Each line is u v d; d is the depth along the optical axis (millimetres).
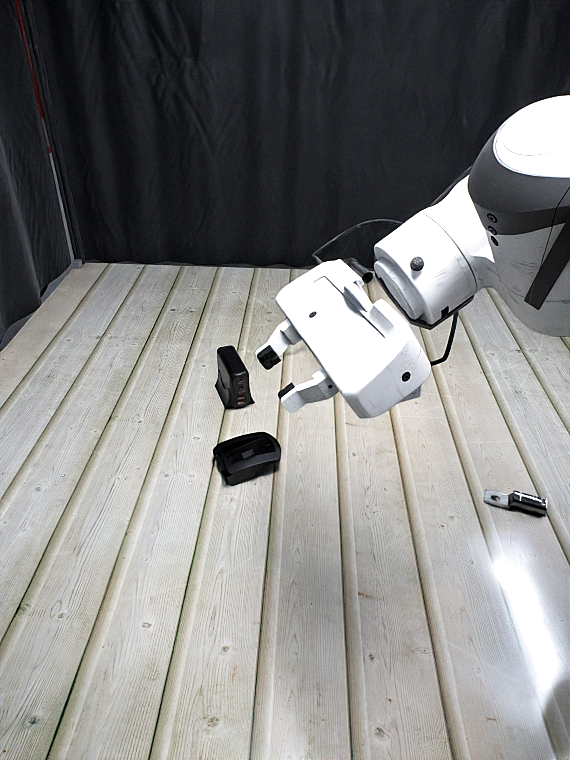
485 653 630
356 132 1297
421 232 480
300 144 1317
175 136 1324
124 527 767
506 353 1143
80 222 1446
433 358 1124
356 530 766
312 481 841
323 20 1191
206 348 1146
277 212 1421
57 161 1334
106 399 1001
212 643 634
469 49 1206
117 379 1052
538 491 831
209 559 725
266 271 1459
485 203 377
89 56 1239
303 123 1292
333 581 701
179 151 1340
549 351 1151
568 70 1223
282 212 1422
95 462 870
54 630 646
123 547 740
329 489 828
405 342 433
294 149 1328
